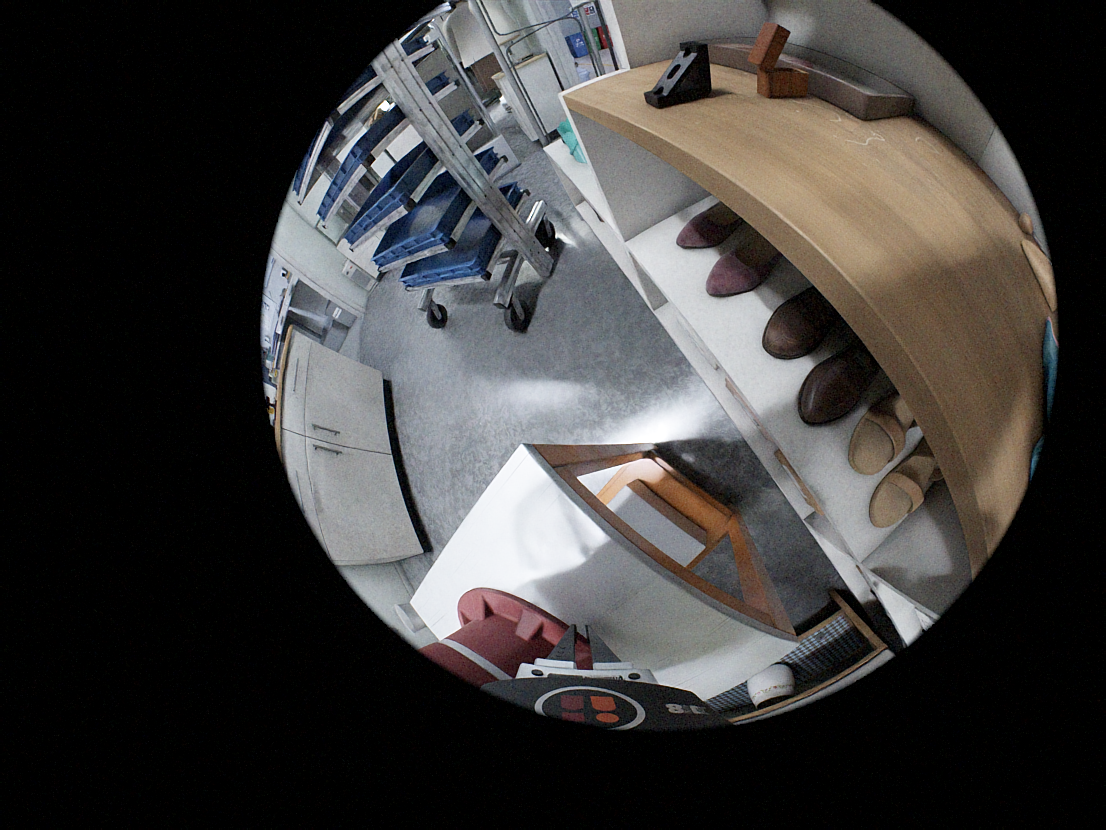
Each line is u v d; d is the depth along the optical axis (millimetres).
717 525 537
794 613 471
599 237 974
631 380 860
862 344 322
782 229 111
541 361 938
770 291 439
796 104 150
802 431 351
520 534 178
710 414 783
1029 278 59
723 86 175
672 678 99
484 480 801
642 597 147
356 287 1386
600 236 975
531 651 96
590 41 511
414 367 1065
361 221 435
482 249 740
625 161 374
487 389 936
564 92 238
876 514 260
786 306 395
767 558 584
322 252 928
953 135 119
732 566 594
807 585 511
